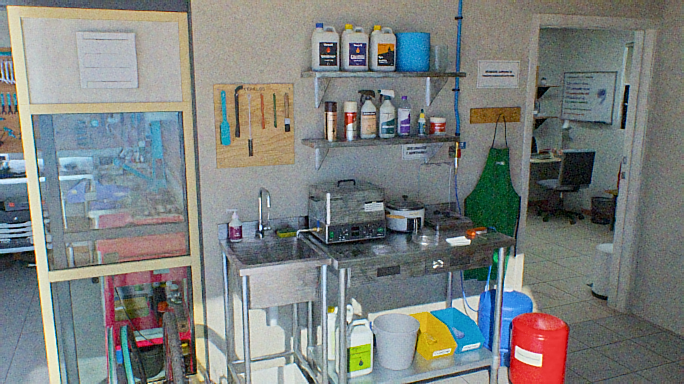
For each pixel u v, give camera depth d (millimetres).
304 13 2909
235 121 2869
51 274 2743
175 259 2952
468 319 3297
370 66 2978
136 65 2672
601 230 6487
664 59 3823
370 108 3005
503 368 3430
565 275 5026
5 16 5073
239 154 2909
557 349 3047
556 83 7476
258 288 2586
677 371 3393
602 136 6905
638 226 4088
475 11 3274
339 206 2810
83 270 2794
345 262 2614
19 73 2533
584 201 7250
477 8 3276
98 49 2597
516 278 3758
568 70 7331
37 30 2540
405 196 3096
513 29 3393
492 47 3363
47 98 2606
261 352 3186
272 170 3007
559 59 7419
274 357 3222
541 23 3459
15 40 2503
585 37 7031
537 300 4468
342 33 3005
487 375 3350
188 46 2775
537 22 3432
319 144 2853
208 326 3041
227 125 2804
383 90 3022
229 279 3034
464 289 3630
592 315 4187
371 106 3008
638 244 4124
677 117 3768
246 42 2830
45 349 3673
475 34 3303
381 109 3040
